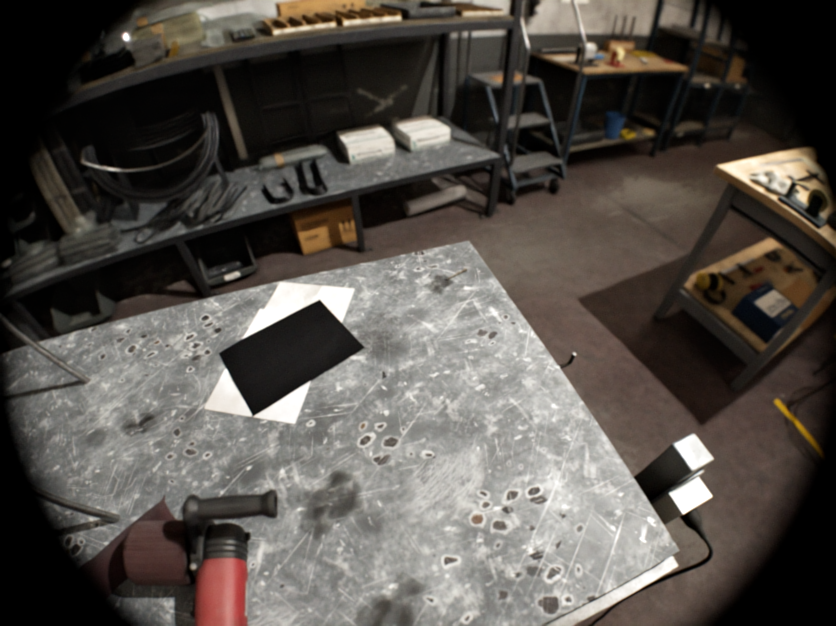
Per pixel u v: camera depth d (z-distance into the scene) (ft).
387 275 3.437
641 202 9.348
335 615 1.700
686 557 3.919
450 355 2.801
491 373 2.687
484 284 3.339
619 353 6.034
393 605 1.734
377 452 2.296
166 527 1.685
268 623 1.661
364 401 2.541
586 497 2.083
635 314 6.629
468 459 2.260
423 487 2.148
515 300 6.902
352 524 2.008
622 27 9.543
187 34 5.073
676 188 9.941
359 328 2.995
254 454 2.283
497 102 10.057
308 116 8.279
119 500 2.040
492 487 2.142
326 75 7.839
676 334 6.290
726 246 8.088
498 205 9.189
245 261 7.519
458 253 3.652
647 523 1.961
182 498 2.077
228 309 3.158
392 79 8.499
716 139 12.841
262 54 4.909
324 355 2.807
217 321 3.063
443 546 1.928
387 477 2.190
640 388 5.566
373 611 1.715
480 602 1.739
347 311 3.127
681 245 8.081
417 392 2.585
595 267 7.537
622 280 7.262
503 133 7.580
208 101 6.408
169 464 2.219
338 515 2.039
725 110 14.481
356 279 3.403
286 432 2.388
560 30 9.261
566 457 2.254
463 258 3.597
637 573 1.787
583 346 6.146
